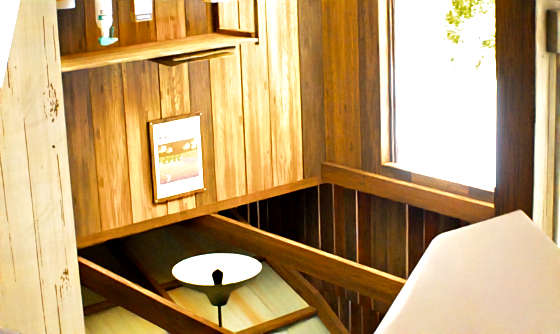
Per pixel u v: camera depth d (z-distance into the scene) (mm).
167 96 5871
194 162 6041
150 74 5779
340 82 6477
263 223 7463
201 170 6082
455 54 36257
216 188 6201
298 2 6362
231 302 7021
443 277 124
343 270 5317
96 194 5681
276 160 6459
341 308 6987
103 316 6630
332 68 6511
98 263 7059
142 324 6649
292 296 7214
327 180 6673
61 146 1934
